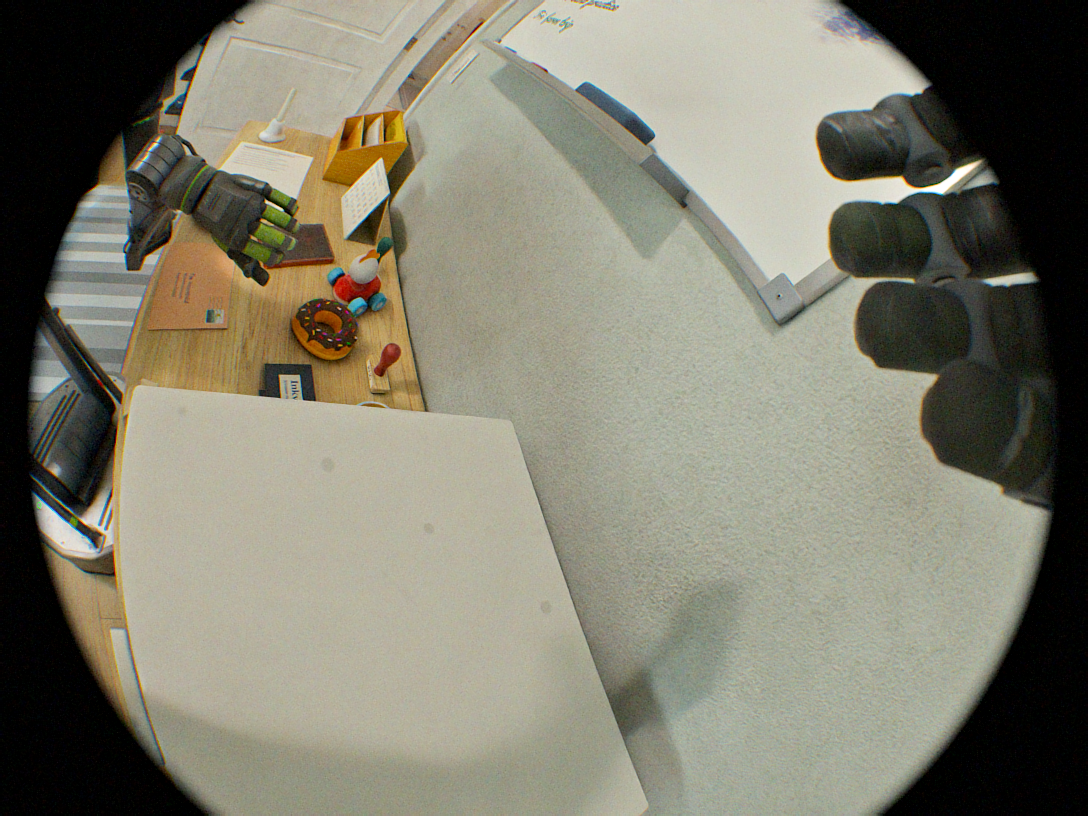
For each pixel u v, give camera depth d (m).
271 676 0.142
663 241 0.349
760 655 0.265
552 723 0.240
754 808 0.215
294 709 0.139
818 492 0.251
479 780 0.178
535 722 0.232
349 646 0.187
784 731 0.227
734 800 0.234
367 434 0.272
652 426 0.357
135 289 0.791
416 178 0.728
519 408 0.473
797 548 0.258
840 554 0.231
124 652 0.080
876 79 0.145
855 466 0.230
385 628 0.209
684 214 0.331
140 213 0.228
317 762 0.126
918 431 0.191
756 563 0.282
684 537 0.330
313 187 0.627
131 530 0.116
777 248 0.261
